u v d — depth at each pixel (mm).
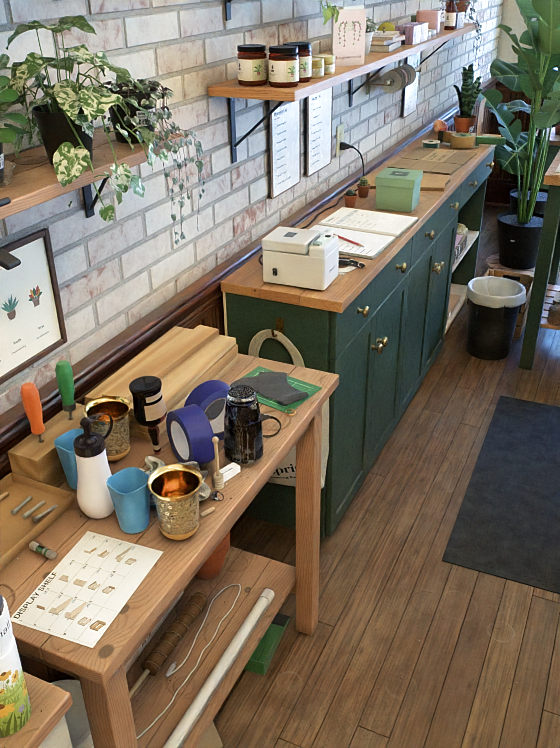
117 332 1718
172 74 1717
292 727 1857
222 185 2027
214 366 1699
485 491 2654
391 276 2381
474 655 2041
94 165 1243
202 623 1889
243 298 2046
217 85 1858
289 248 1953
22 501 1349
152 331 1798
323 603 2211
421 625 2134
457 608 2189
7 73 1275
